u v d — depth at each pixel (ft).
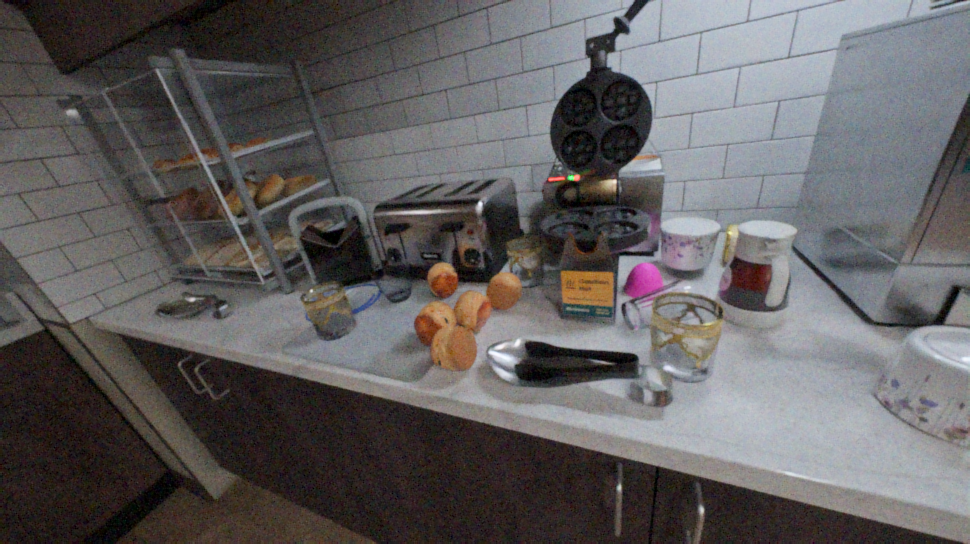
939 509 0.907
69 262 3.103
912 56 1.332
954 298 1.346
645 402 1.342
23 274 2.901
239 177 2.536
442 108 3.131
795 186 2.393
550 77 2.674
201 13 3.609
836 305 1.695
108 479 3.920
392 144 3.522
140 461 4.174
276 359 2.058
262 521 3.947
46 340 3.469
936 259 1.314
